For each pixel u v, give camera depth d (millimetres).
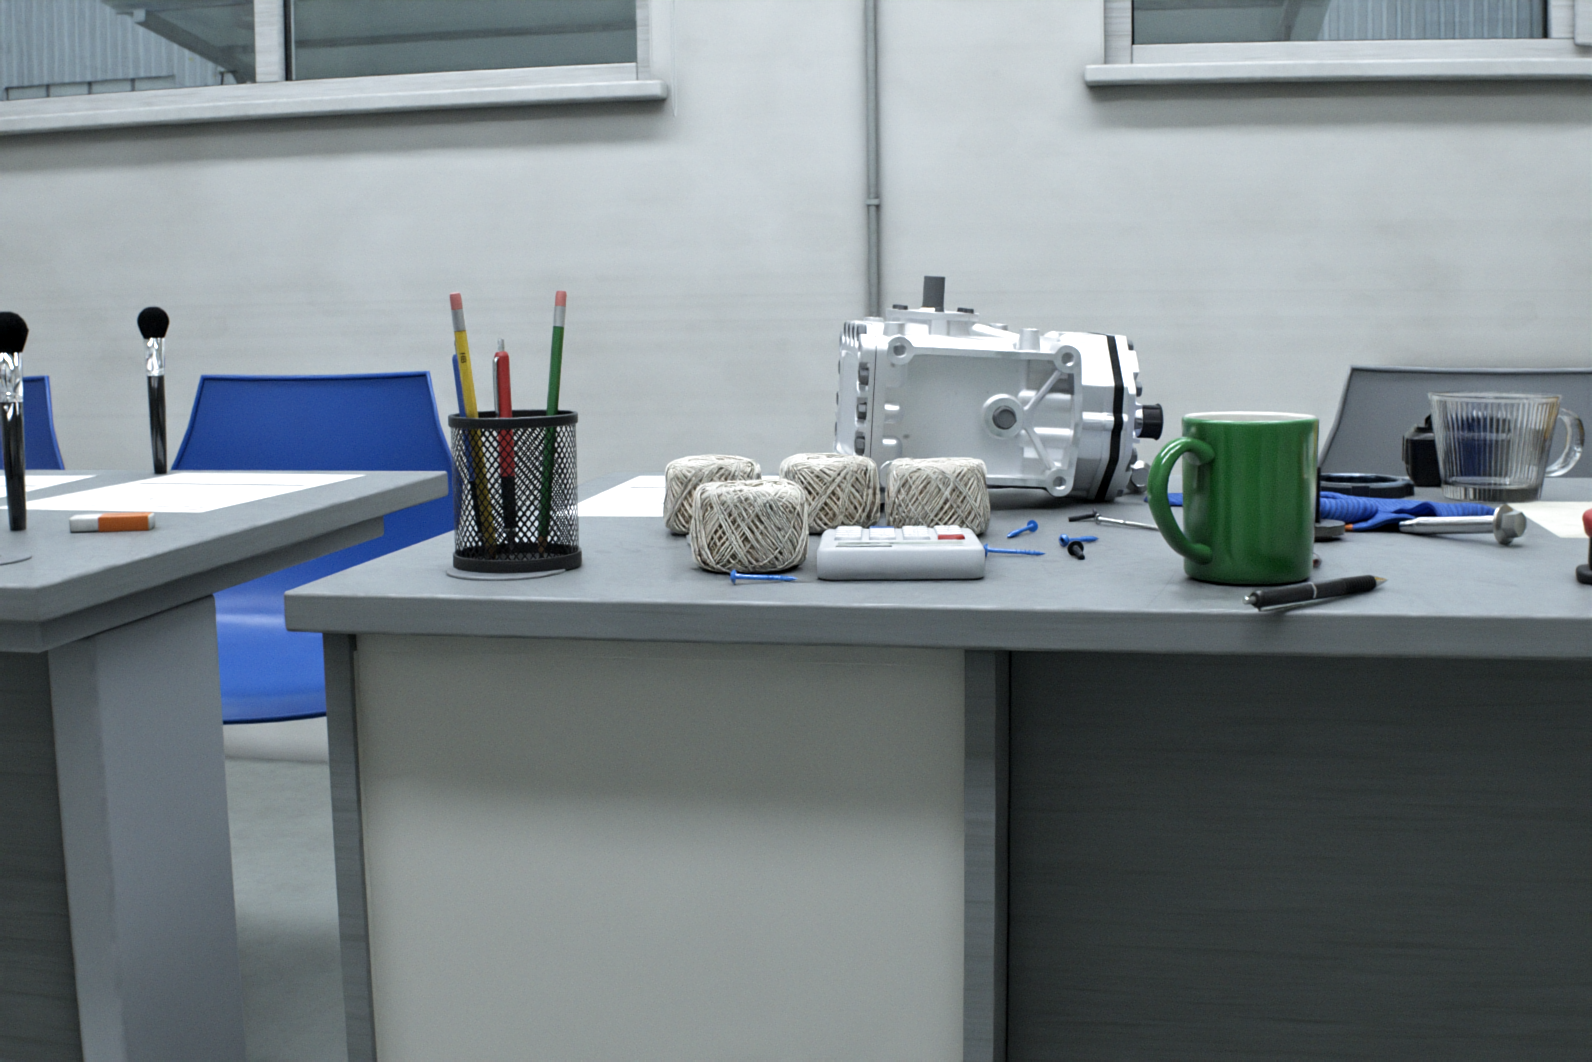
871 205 3107
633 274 3224
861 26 3092
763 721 1045
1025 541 1213
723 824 1057
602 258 3231
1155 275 3046
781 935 1059
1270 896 1099
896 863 1040
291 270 3351
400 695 1088
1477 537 1196
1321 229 2983
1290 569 1014
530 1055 1101
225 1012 1396
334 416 2412
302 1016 2215
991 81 3060
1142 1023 1125
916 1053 1051
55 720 1228
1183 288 3040
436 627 1033
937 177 3098
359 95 3234
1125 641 957
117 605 1237
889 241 3128
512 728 1076
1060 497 1424
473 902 1095
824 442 3193
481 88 3190
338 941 2481
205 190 3367
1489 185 2920
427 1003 1110
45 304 3463
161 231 3395
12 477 1340
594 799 1071
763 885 1057
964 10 3054
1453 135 2922
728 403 3218
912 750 1030
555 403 1145
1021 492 1504
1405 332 2976
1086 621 959
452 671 1079
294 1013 2224
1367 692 1073
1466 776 1067
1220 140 2998
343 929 1102
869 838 1041
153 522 1352
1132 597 988
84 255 3433
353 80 3372
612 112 3195
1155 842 1109
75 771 1229
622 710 1061
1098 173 3044
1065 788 1116
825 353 3173
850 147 3121
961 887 1034
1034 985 1136
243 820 3068
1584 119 2876
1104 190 3046
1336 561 1103
